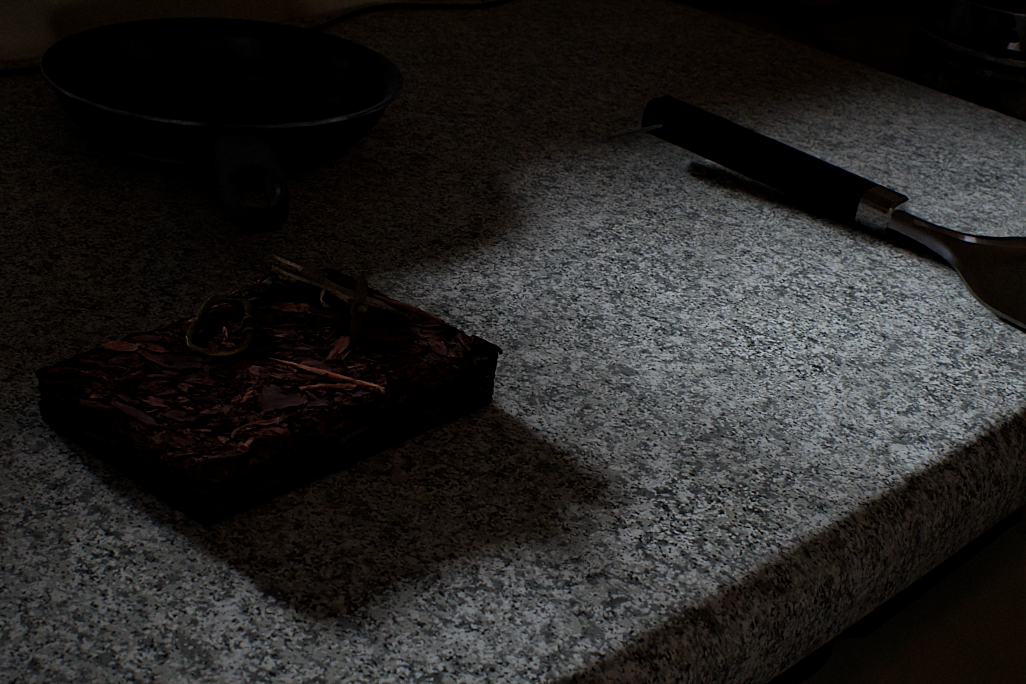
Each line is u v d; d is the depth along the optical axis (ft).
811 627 1.845
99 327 2.164
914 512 2.005
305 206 2.655
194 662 1.534
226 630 1.588
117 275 2.324
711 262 2.637
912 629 3.470
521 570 1.752
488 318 2.337
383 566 1.727
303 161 2.763
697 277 2.572
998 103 3.961
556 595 1.716
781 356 2.336
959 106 3.752
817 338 2.410
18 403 1.948
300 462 1.833
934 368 2.361
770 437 2.102
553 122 3.225
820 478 2.016
